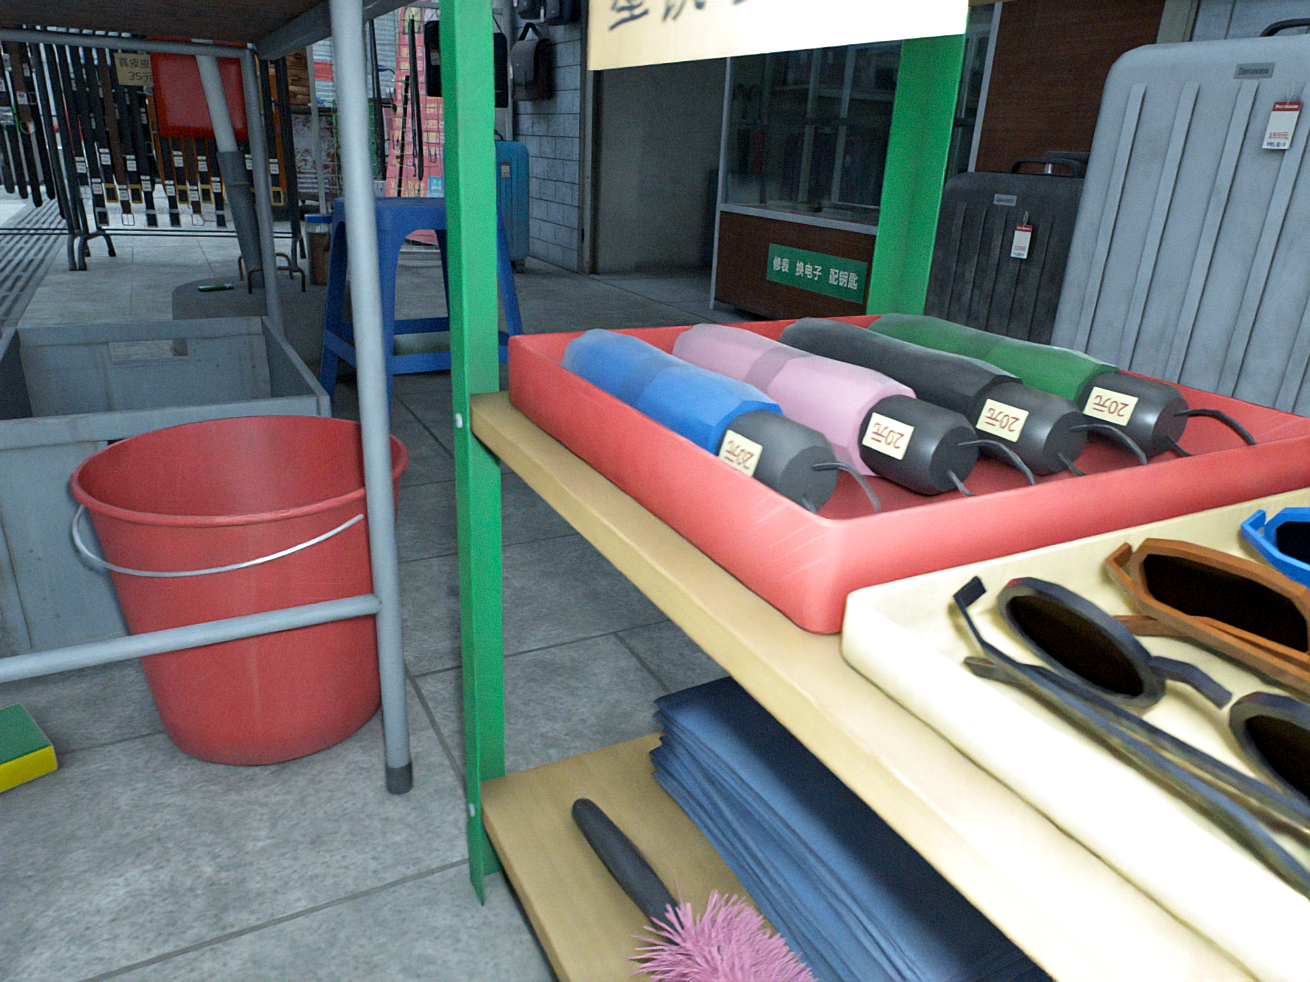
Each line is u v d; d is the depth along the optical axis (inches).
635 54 12.92
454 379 23.41
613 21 13.37
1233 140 49.98
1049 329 65.88
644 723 38.29
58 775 33.69
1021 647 12.43
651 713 38.98
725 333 21.83
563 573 51.11
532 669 41.78
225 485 39.40
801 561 12.56
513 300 72.03
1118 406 19.47
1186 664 9.46
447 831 31.89
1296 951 7.25
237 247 176.97
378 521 29.48
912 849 22.12
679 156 172.72
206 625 28.36
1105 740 10.51
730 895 24.61
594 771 29.18
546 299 136.48
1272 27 51.90
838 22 9.17
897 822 10.12
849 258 106.56
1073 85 78.06
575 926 23.42
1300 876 7.90
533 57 159.10
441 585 49.11
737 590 13.98
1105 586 14.31
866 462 17.61
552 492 18.45
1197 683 9.28
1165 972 7.72
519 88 166.86
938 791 9.78
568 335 23.02
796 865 22.94
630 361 19.19
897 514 12.52
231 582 30.68
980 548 13.58
